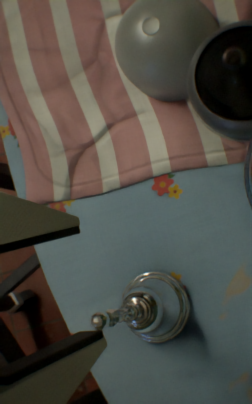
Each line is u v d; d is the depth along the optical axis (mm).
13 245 127
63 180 500
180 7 420
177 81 435
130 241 476
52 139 507
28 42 524
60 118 506
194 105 387
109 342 475
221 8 464
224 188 453
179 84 438
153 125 476
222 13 463
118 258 479
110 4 499
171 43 417
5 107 527
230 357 441
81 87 502
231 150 452
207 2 469
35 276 1472
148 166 474
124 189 482
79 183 495
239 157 449
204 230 455
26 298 1410
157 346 461
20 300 1395
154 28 418
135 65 433
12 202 127
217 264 450
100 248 485
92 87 498
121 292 475
